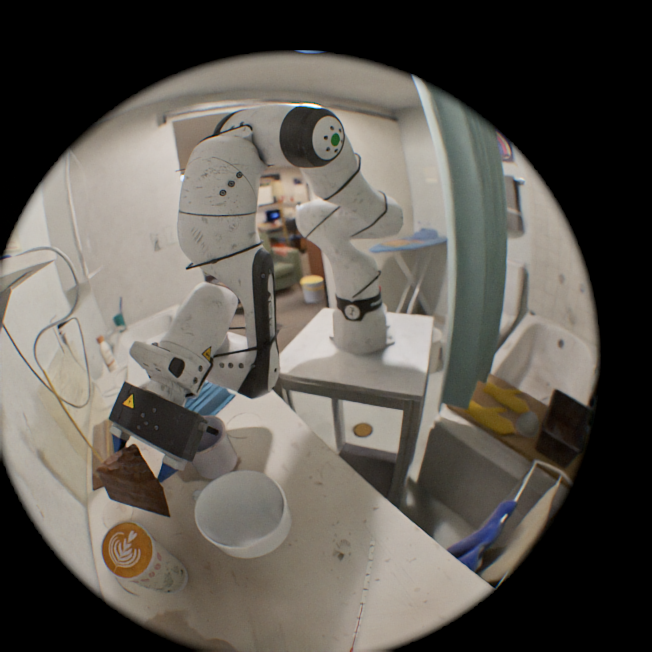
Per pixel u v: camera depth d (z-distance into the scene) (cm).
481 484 80.5
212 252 33.1
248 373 44.6
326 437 159.8
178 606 23.5
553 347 132.7
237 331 304.1
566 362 122.3
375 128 160.1
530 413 75.5
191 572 29.0
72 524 30.1
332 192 45.9
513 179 108.1
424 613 18.8
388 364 65.7
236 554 27.0
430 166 171.2
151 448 52.6
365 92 123.6
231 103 107.7
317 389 67.9
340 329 73.5
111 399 71.3
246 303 38.3
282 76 94.9
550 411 75.0
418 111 140.7
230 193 28.7
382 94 124.1
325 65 81.6
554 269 117.3
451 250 64.3
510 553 34.6
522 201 116.7
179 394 36.2
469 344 78.0
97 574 25.5
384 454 112.4
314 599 24.6
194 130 165.1
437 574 23.3
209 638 19.2
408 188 201.1
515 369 137.8
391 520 32.8
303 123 23.9
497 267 73.3
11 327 32.8
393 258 222.0
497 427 81.1
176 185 124.1
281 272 346.6
